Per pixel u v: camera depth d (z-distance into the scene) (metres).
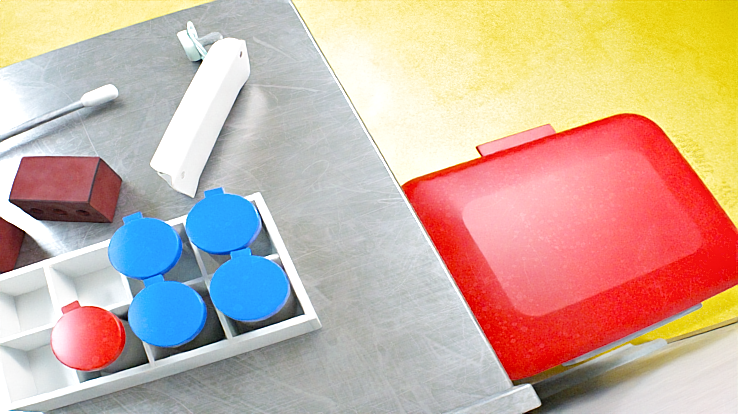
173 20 0.616
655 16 1.783
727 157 1.533
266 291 0.390
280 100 0.561
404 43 1.730
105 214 0.490
